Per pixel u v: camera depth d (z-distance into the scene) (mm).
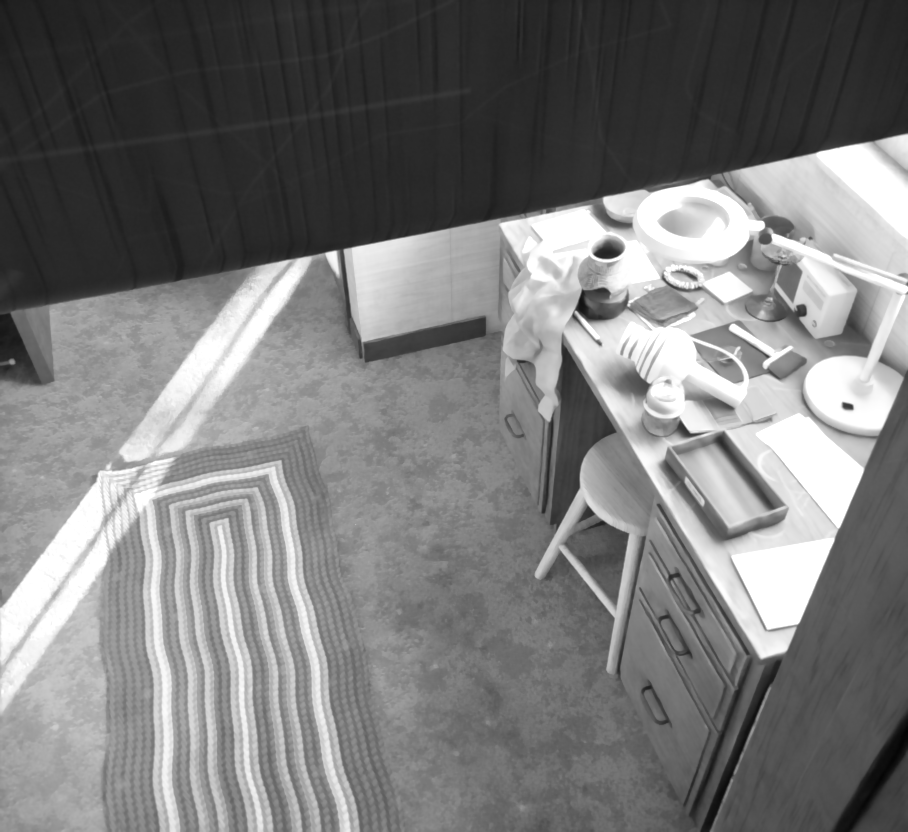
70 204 101
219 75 97
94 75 93
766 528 1710
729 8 109
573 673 2346
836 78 121
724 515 1722
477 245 2918
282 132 103
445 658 2376
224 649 2394
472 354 3112
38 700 2319
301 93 101
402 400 2975
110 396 2997
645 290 2154
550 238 2278
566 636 2414
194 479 2762
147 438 2878
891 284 1701
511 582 2523
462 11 100
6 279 105
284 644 2402
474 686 2325
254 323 3223
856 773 509
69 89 94
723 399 1890
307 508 2684
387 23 98
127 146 99
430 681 2335
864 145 2013
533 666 2360
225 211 107
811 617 548
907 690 449
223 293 3328
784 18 113
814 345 2027
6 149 96
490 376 3043
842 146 129
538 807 2132
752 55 115
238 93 99
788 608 1593
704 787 1947
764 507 1733
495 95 108
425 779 2176
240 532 2633
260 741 2236
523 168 115
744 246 2257
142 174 101
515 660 2371
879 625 477
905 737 476
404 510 2686
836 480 1778
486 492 2727
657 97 114
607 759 2203
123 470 2778
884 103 126
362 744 2223
